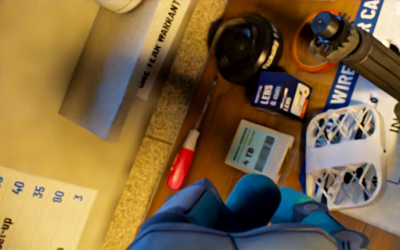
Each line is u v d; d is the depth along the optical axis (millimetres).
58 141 753
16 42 682
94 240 831
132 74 625
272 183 216
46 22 700
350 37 317
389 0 640
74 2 717
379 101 612
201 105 853
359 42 326
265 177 218
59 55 723
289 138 687
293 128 699
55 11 704
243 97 787
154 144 880
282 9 778
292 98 670
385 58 339
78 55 740
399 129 582
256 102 687
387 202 568
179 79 879
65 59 730
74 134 766
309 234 134
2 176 714
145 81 818
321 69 680
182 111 899
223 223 203
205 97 852
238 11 852
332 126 629
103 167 809
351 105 640
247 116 769
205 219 166
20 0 672
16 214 739
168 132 891
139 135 835
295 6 760
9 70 685
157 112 868
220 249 132
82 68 723
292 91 668
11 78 690
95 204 816
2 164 710
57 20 709
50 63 718
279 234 135
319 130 621
